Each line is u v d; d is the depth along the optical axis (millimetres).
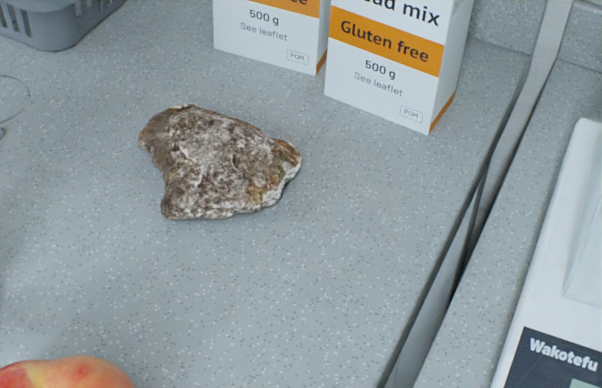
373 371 558
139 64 748
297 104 724
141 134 663
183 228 629
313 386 548
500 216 652
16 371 455
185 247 617
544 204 663
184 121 653
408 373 1094
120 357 555
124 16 793
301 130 703
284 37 731
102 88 725
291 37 729
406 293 600
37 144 678
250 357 560
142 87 729
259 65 755
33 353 553
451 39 651
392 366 594
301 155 662
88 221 628
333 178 669
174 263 607
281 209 645
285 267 610
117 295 587
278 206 647
